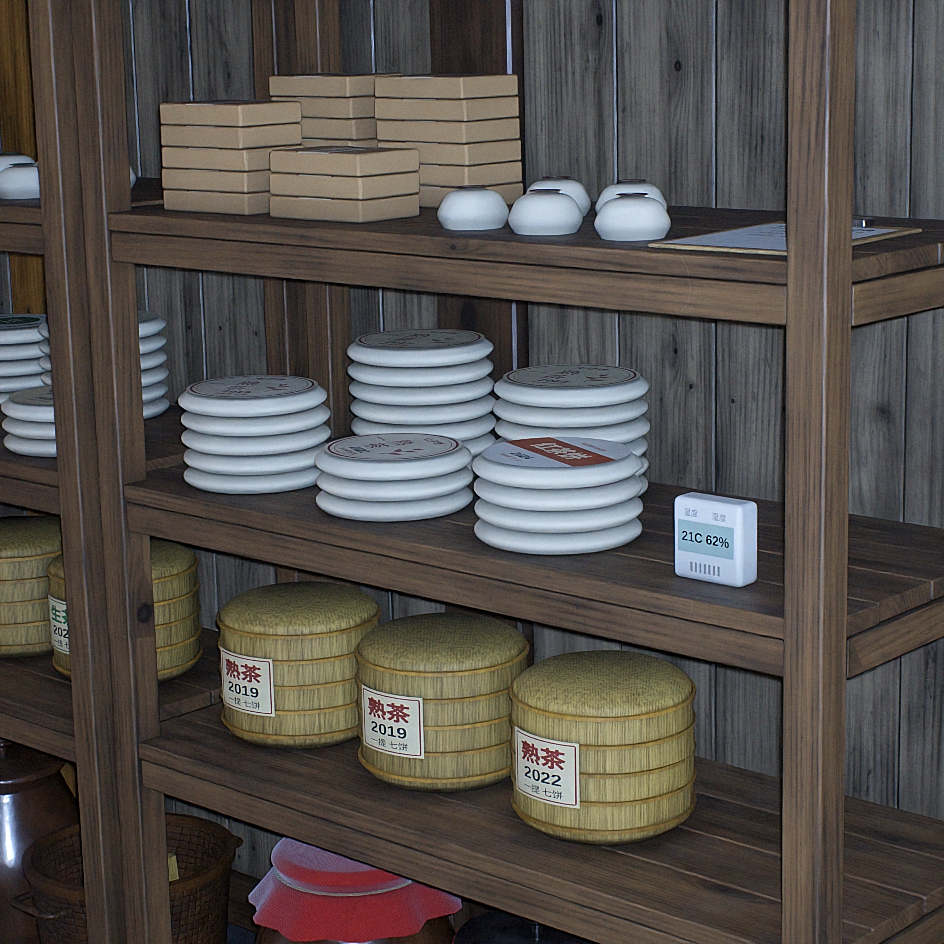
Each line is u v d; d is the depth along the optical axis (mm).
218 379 2737
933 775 2494
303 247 2410
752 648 2081
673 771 2392
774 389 2551
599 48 2641
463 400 2667
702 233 2235
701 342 2612
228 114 2534
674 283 2069
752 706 2654
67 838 3270
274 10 2903
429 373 2641
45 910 3093
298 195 2479
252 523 2547
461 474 2511
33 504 2840
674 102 2578
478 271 2237
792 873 2087
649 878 2303
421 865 2451
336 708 2714
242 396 2611
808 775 2054
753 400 2575
